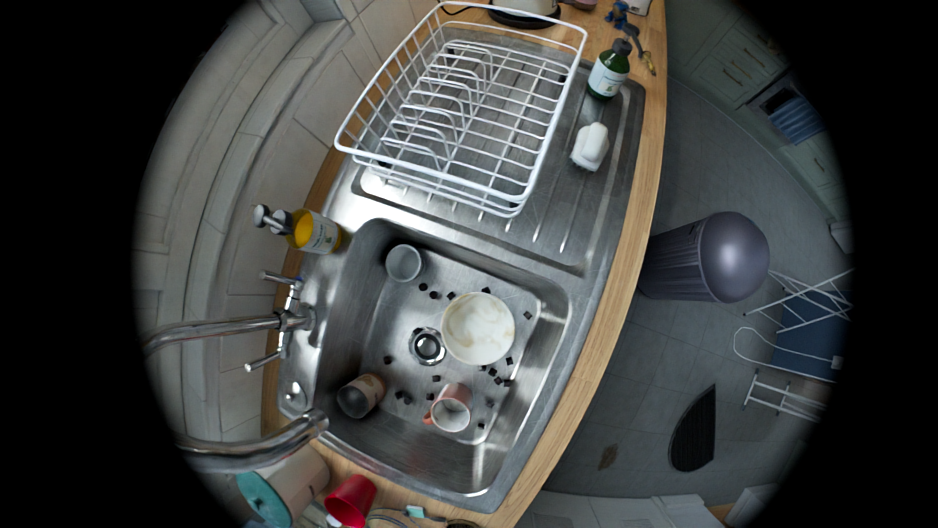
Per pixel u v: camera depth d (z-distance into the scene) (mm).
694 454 1167
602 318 388
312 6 223
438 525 359
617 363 1261
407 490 368
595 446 1224
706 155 1344
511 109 421
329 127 385
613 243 392
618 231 394
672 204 1320
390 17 348
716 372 1234
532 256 396
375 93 426
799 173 1221
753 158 1342
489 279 565
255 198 286
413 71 426
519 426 384
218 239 233
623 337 1271
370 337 559
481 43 407
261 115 246
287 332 333
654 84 421
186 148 178
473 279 566
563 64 427
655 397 1238
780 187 1322
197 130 184
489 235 404
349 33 297
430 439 506
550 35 433
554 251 401
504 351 496
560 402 379
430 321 561
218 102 192
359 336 520
